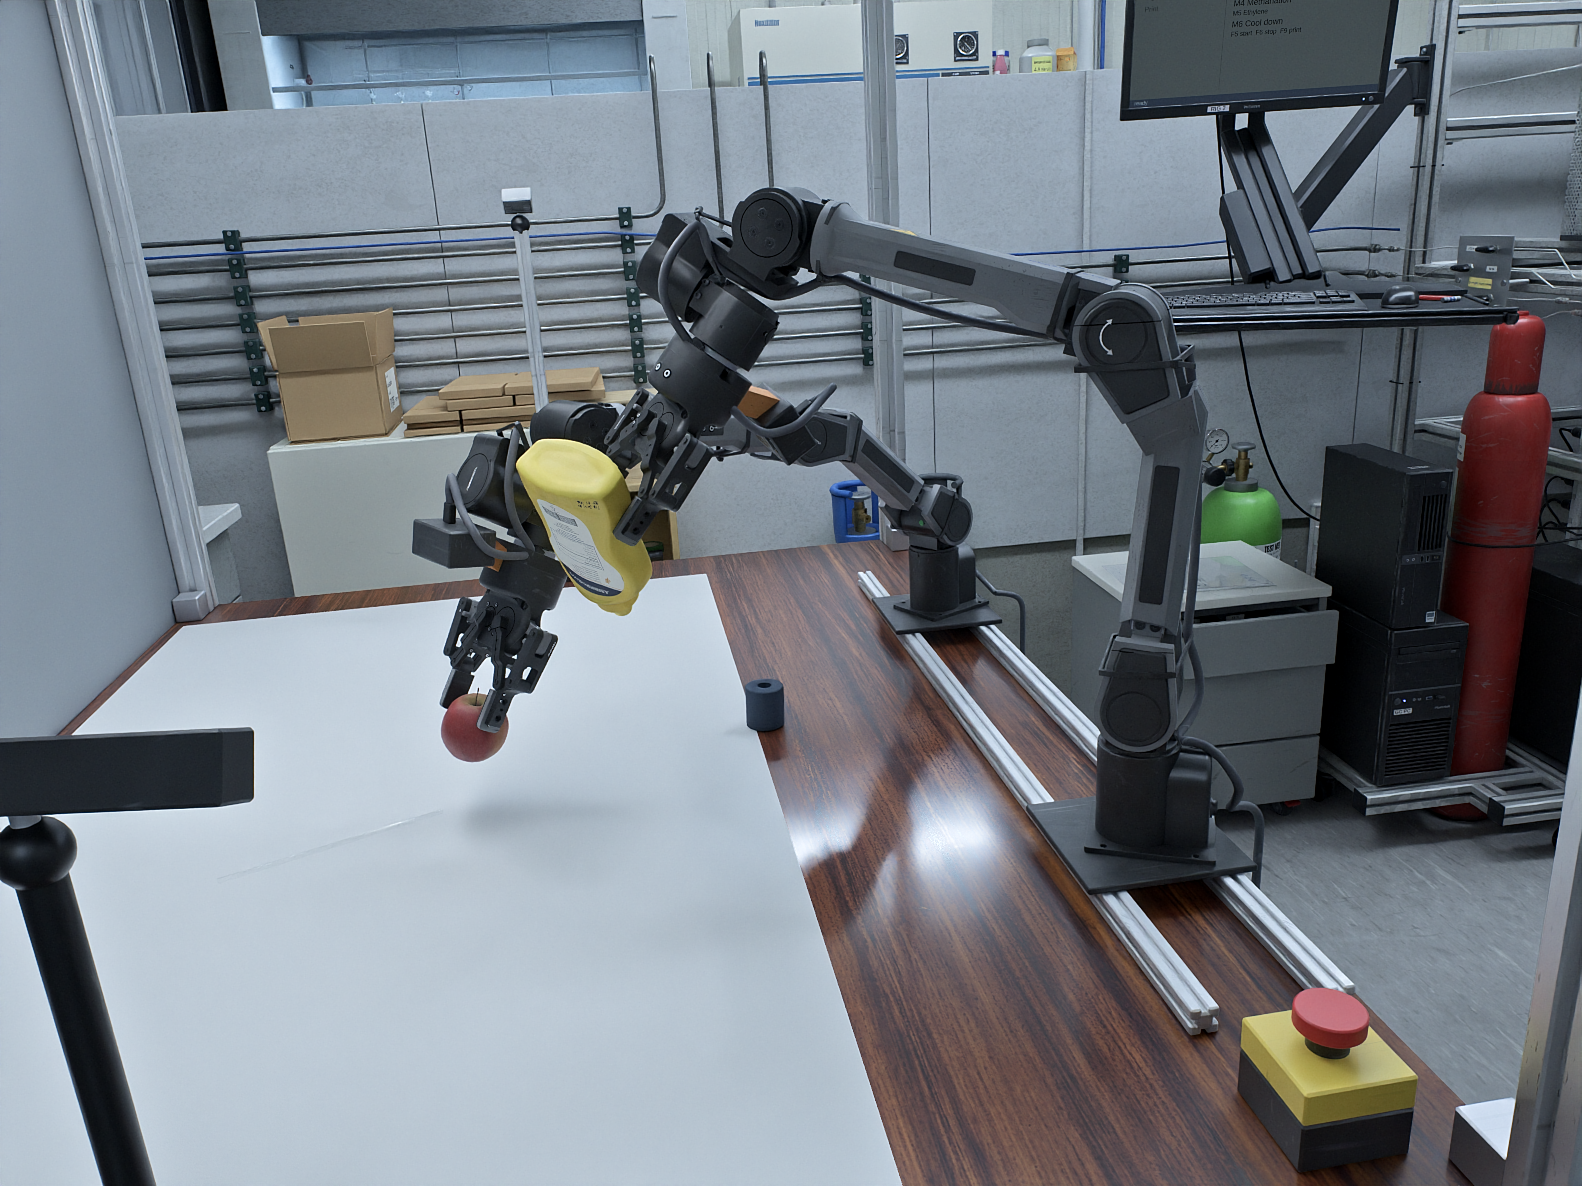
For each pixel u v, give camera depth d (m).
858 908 0.929
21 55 1.448
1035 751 1.176
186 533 1.749
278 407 2.712
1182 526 0.854
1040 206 2.817
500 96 5.331
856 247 0.877
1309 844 2.561
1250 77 2.477
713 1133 0.708
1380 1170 0.654
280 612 1.768
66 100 1.561
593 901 0.959
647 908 0.945
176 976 0.893
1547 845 2.503
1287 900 2.366
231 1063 0.794
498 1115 0.733
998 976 0.837
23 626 1.313
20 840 0.429
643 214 2.668
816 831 1.049
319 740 1.302
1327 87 2.476
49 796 0.417
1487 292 2.471
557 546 1.008
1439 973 2.122
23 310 1.387
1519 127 2.718
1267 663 2.475
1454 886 2.379
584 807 1.115
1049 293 0.836
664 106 2.636
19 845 0.428
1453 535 2.481
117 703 1.445
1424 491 2.308
